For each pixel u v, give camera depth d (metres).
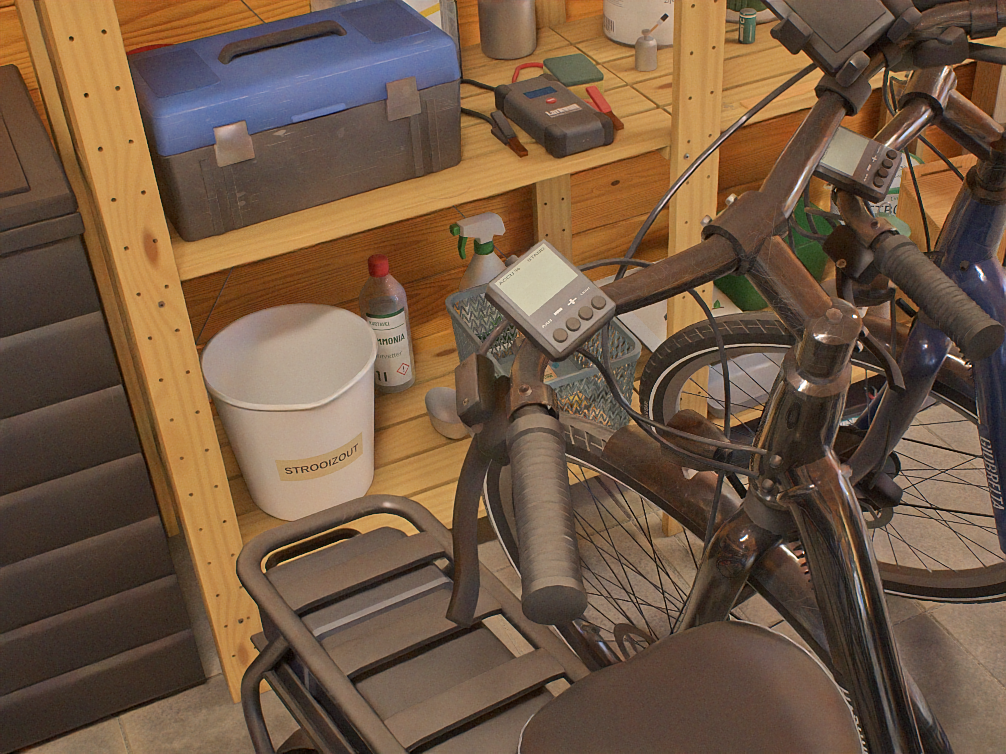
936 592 2.014
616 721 0.698
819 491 1.055
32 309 1.556
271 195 1.660
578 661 0.948
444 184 1.731
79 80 1.402
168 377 1.644
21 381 1.599
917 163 2.494
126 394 2.173
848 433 1.851
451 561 1.041
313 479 1.967
